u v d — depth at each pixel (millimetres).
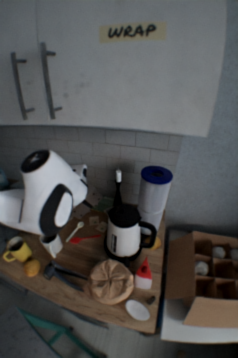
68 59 279
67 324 957
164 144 653
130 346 830
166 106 287
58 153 848
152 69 255
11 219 275
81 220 797
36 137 826
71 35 248
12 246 579
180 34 205
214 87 240
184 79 249
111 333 917
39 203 261
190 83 250
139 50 241
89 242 685
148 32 217
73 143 782
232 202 721
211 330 442
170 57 234
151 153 695
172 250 746
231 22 323
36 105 361
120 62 262
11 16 230
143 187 577
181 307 550
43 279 527
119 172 615
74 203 394
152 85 272
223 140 574
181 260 649
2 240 665
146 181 550
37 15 227
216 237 692
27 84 333
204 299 450
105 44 247
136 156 725
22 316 390
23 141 872
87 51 262
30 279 520
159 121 308
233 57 394
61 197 285
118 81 284
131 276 468
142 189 589
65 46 263
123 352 791
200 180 708
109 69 274
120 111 318
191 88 254
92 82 297
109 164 795
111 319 420
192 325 454
